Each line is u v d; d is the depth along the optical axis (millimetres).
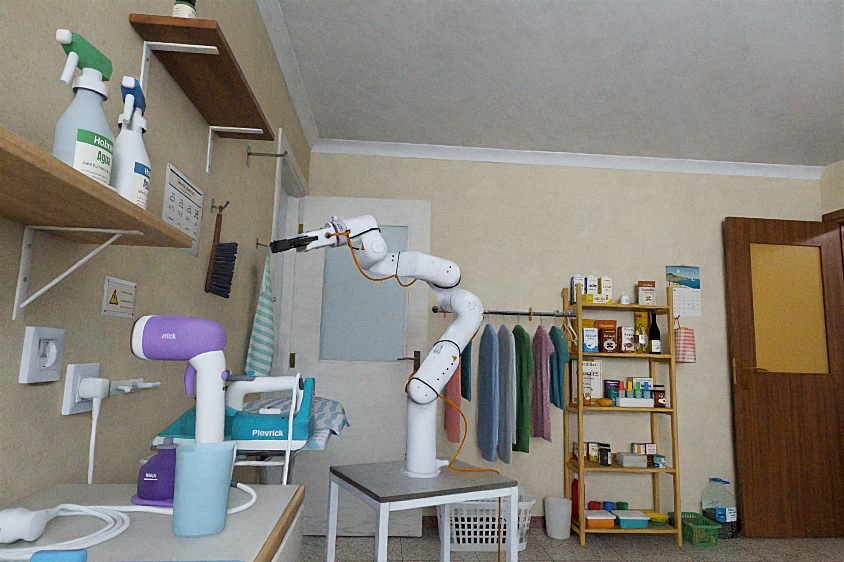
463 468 1777
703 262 3723
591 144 3530
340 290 3337
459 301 1700
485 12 2194
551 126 3268
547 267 3627
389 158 3637
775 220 3639
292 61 2580
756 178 3841
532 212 3670
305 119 3184
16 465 807
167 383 1354
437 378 1618
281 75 2585
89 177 624
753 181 3836
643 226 3723
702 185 3800
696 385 3602
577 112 3071
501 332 3233
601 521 3149
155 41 1156
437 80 2752
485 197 3657
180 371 1438
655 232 3724
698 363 3624
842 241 3708
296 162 3005
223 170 1739
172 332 805
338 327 3306
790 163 3782
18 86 779
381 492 1452
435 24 2283
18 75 778
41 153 537
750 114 3044
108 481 1081
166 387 1349
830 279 3628
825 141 3392
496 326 3544
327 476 3170
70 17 897
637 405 3274
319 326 3282
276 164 2542
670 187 3778
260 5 2095
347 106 3076
